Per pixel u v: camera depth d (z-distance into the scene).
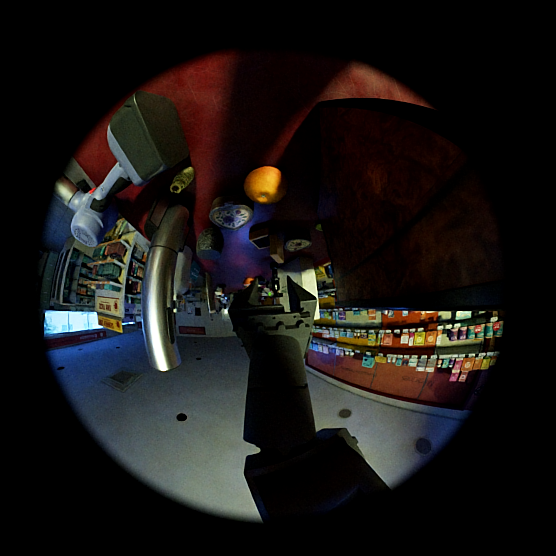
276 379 0.066
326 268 1.992
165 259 0.105
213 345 4.292
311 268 0.474
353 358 1.261
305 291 0.138
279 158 0.090
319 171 0.106
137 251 0.798
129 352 1.120
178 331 4.785
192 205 0.145
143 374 0.811
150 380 0.803
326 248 0.386
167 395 0.725
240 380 1.962
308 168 0.104
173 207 0.107
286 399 0.050
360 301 0.090
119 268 0.464
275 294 0.473
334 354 1.644
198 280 4.542
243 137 0.052
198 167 0.077
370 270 0.073
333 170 0.073
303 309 0.125
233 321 0.108
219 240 0.216
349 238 0.102
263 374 0.071
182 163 0.058
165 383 1.007
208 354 3.247
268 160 0.093
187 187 0.103
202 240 0.195
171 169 0.056
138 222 0.103
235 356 3.372
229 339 5.464
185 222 0.139
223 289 0.904
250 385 0.068
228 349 4.003
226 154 0.072
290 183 0.137
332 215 0.131
